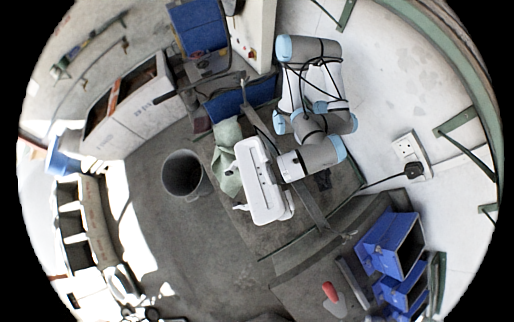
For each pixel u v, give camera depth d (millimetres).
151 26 747
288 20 421
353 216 491
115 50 668
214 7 419
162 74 900
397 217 311
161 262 982
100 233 843
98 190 1116
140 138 1266
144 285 845
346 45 310
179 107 1308
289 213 265
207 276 982
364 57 285
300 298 308
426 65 127
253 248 478
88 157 911
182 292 890
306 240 569
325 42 243
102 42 472
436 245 192
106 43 520
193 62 601
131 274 863
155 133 1378
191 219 1149
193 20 436
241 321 810
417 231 238
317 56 267
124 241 995
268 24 347
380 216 387
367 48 255
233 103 674
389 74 245
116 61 778
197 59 585
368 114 398
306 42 241
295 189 517
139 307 689
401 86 230
